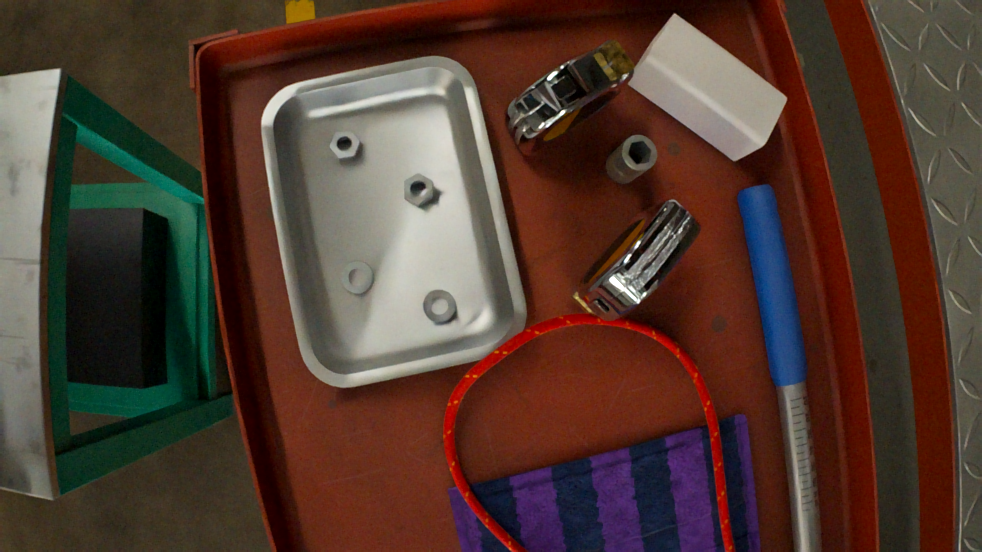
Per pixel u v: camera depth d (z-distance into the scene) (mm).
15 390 440
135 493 1068
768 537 398
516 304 377
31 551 1003
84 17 1188
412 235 398
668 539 386
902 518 411
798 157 435
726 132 402
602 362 403
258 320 381
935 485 359
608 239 414
